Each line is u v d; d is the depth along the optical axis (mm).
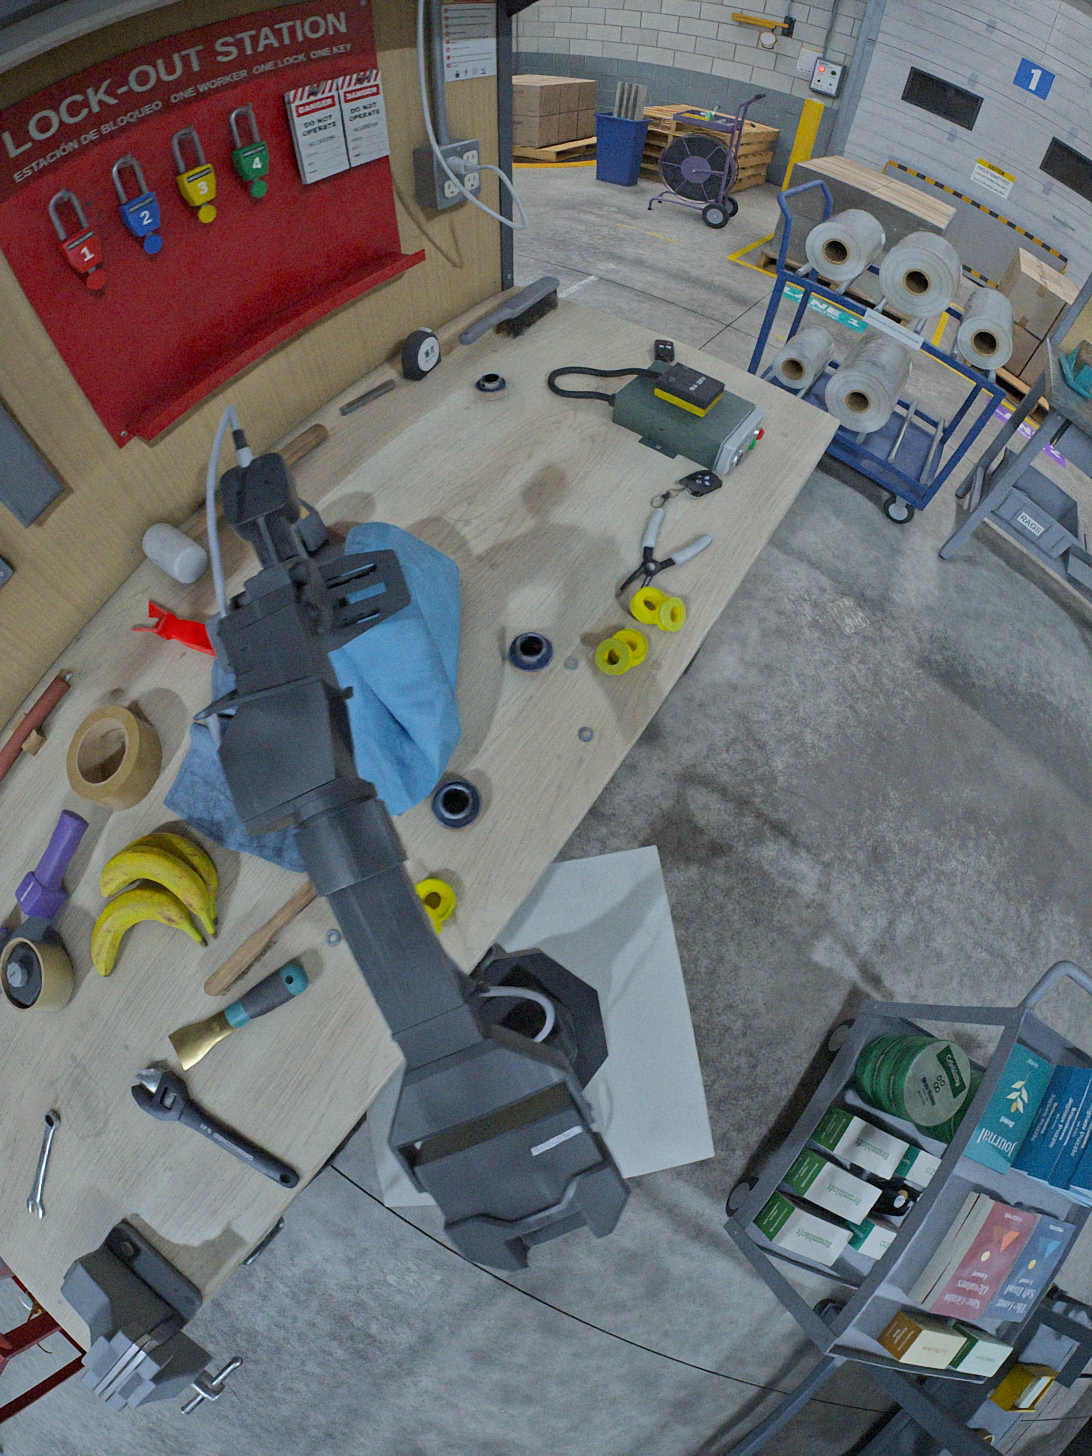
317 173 466
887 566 1843
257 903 523
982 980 1315
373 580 383
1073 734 1622
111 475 553
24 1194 360
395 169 564
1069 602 1861
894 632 1735
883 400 1575
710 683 1637
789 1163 970
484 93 542
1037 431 1254
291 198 486
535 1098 270
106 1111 423
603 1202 233
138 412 531
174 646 628
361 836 260
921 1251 551
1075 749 1600
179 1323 322
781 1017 1297
